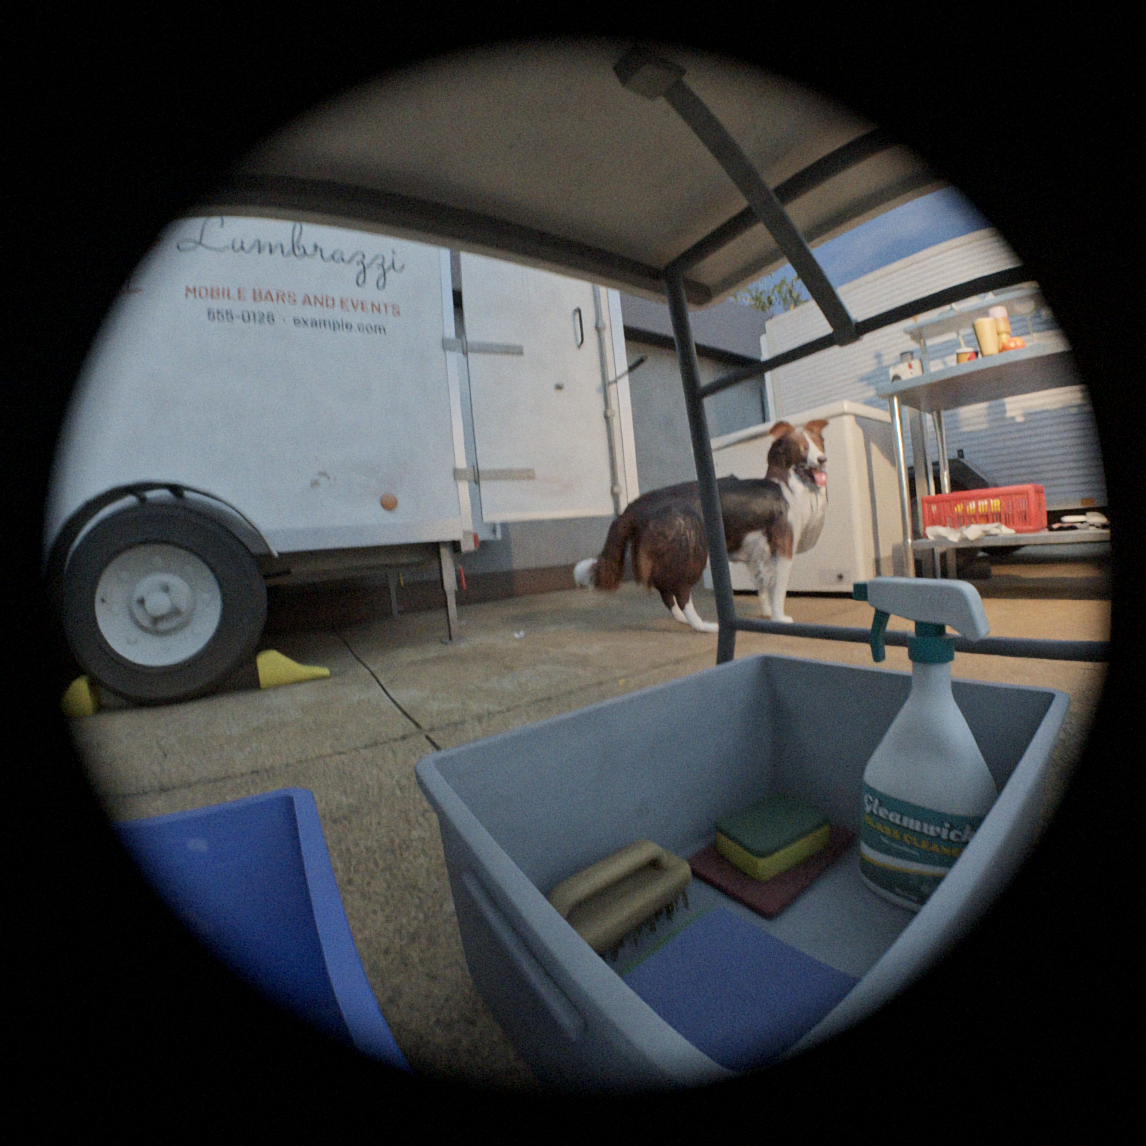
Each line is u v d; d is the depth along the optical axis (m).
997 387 1.577
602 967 0.139
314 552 1.696
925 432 2.049
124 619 1.114
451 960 0.335
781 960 0.273
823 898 0.357
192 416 1.317
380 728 0.908
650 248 0.582
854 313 2.580
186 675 1.157
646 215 0.514
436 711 0.992
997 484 2.067
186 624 1.207
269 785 0.667
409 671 1.399
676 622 1.827
